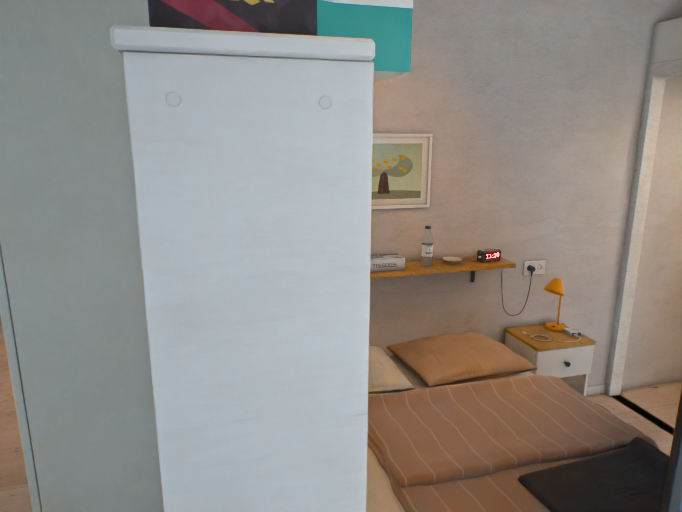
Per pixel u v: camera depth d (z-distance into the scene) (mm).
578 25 2808
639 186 3106
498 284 3050
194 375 526
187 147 474
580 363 2934
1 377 3671
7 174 963
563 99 2887
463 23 2630
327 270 540
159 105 460
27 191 978
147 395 1133
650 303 3412
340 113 506
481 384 2384
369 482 1824
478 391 2351
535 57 2782
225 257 507
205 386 532
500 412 2200
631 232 3173
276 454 573
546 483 1757
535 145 2905
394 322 2917
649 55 2974
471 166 2826
